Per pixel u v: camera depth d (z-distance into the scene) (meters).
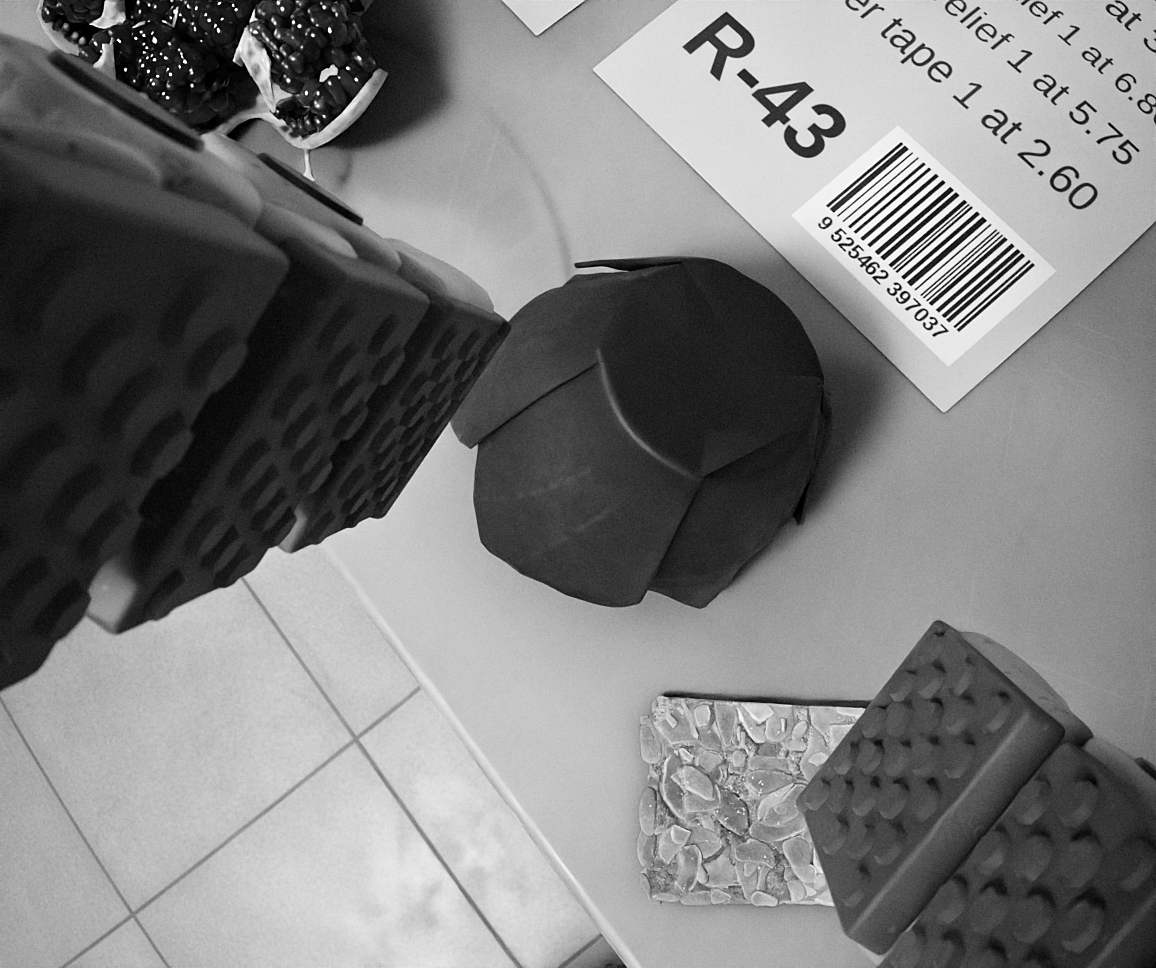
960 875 0.067
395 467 0.086
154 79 0.293
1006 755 0.073
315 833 1.163
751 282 0.239
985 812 0.074
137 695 1.219
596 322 0.231
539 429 0.240
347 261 0.054
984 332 0.290
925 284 0.295
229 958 1.142
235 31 0.294
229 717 1.202
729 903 0.261
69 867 1.183
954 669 0.085
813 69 0.313
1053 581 0.274
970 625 0.274
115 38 0.291
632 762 0.276
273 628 1.219
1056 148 0.300
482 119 0.322
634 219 0.309
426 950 1.124
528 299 0.307
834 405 0.291
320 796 1.172
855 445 0.288
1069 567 0.275
